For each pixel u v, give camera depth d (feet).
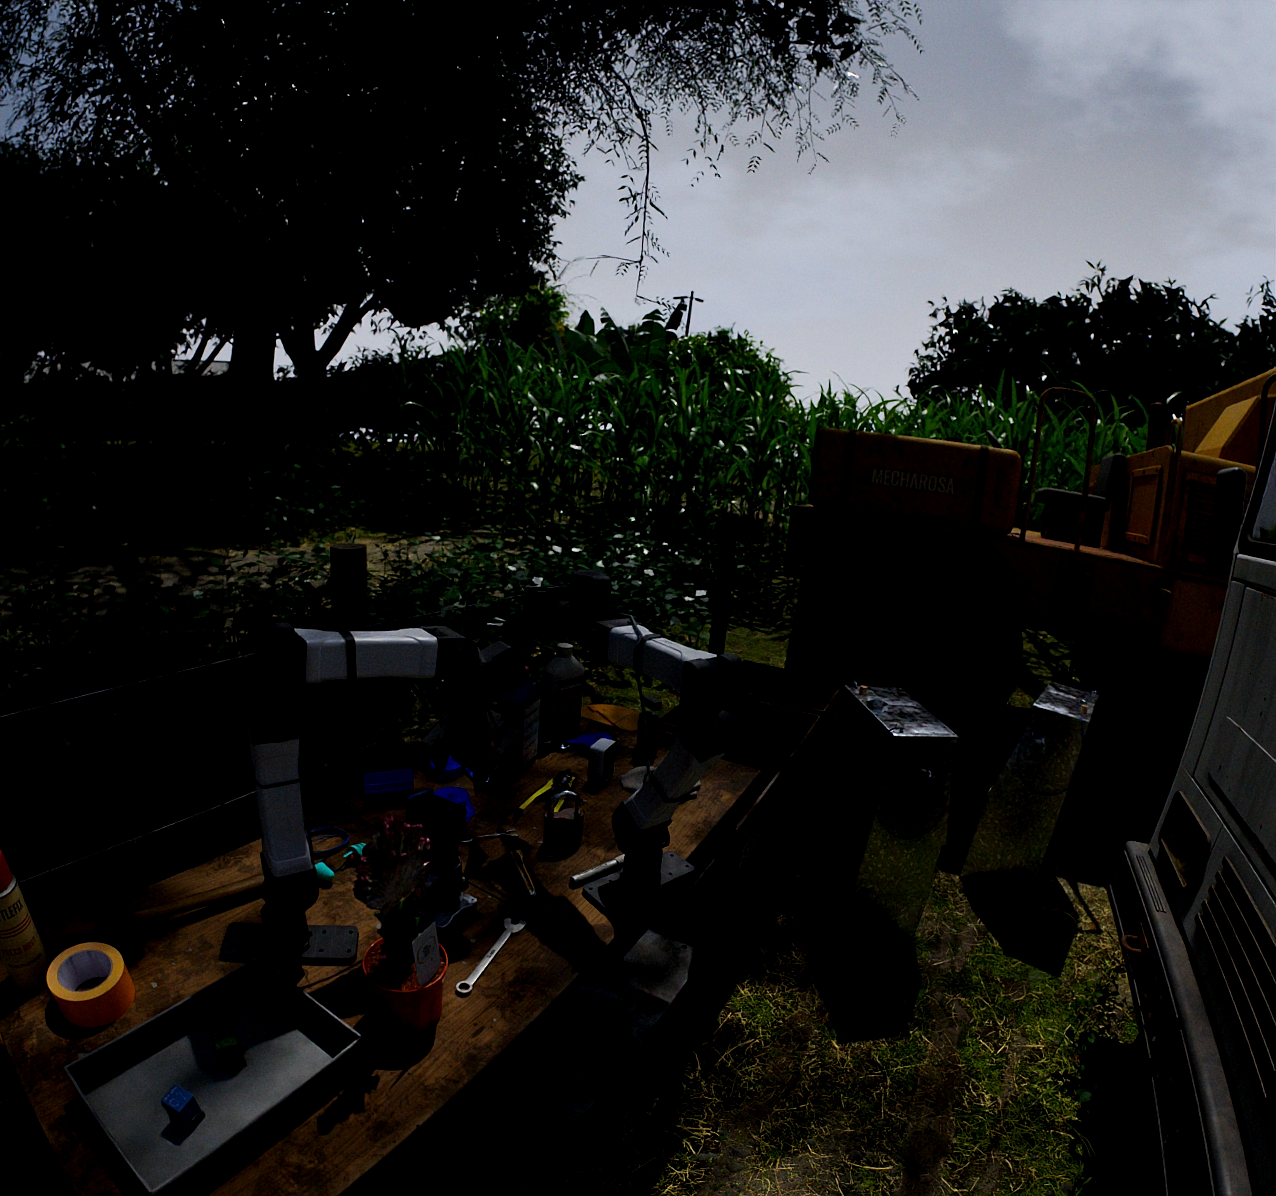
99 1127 1.237
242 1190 1.238
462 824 2.793
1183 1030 2.567
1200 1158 1.698
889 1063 4.614
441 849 2.675
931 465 9.936
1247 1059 1.903
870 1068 4.577
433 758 3.092
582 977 2.605
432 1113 1.743
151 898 2.464
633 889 3.186
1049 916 6.559
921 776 5.872
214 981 2.095
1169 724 9.466
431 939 2.084
